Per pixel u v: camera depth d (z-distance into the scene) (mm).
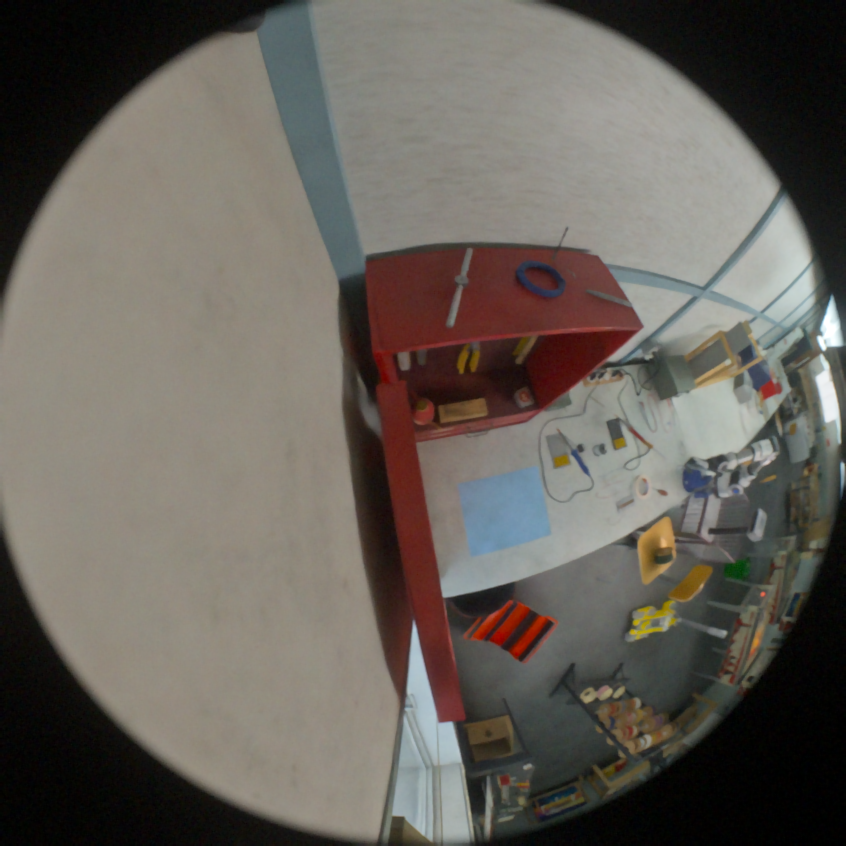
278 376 155
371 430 506
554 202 299
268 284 145
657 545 1003
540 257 375
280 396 155
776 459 1406
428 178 264
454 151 223
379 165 234
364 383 514
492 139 201
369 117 162
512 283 353
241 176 91
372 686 154
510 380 846
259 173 111
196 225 67
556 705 1055
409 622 450
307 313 224
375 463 483
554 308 338
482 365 815
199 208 65
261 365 134
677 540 1040
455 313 326
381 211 309
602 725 461
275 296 156
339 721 81
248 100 57
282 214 161
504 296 345
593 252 405
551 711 1032
